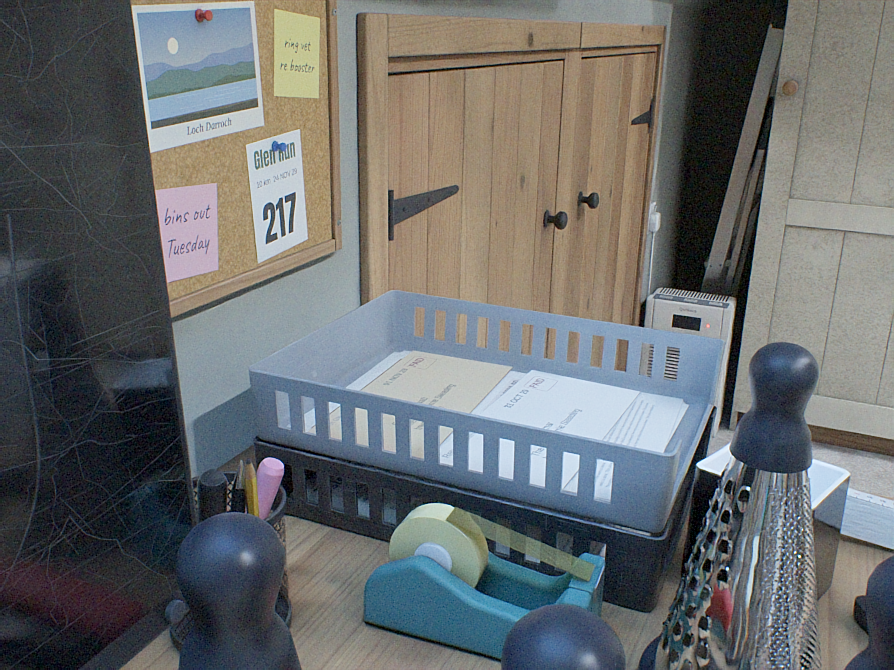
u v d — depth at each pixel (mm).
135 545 433
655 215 2507
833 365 2447
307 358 788
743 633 499
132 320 415
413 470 672
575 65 1647
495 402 794
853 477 2375
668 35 2404
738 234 2649
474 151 1266
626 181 2194
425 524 586
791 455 479
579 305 1956
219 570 286
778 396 473
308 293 921
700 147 3029
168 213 695
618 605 636
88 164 380
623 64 1984
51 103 360
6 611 367
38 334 366
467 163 1249
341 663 572
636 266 2469
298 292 903
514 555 656
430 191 1146
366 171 969
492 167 1342
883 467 2433
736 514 496
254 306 836
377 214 999
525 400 800
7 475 360
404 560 587
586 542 626
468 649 581
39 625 383
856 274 2352
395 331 936
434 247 1189
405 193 1085
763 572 492
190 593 290
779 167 2345
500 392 821
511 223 1459
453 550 584
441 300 904
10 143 344
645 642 598
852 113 2243
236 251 783
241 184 775
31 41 348
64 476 387
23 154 350
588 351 852
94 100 380
